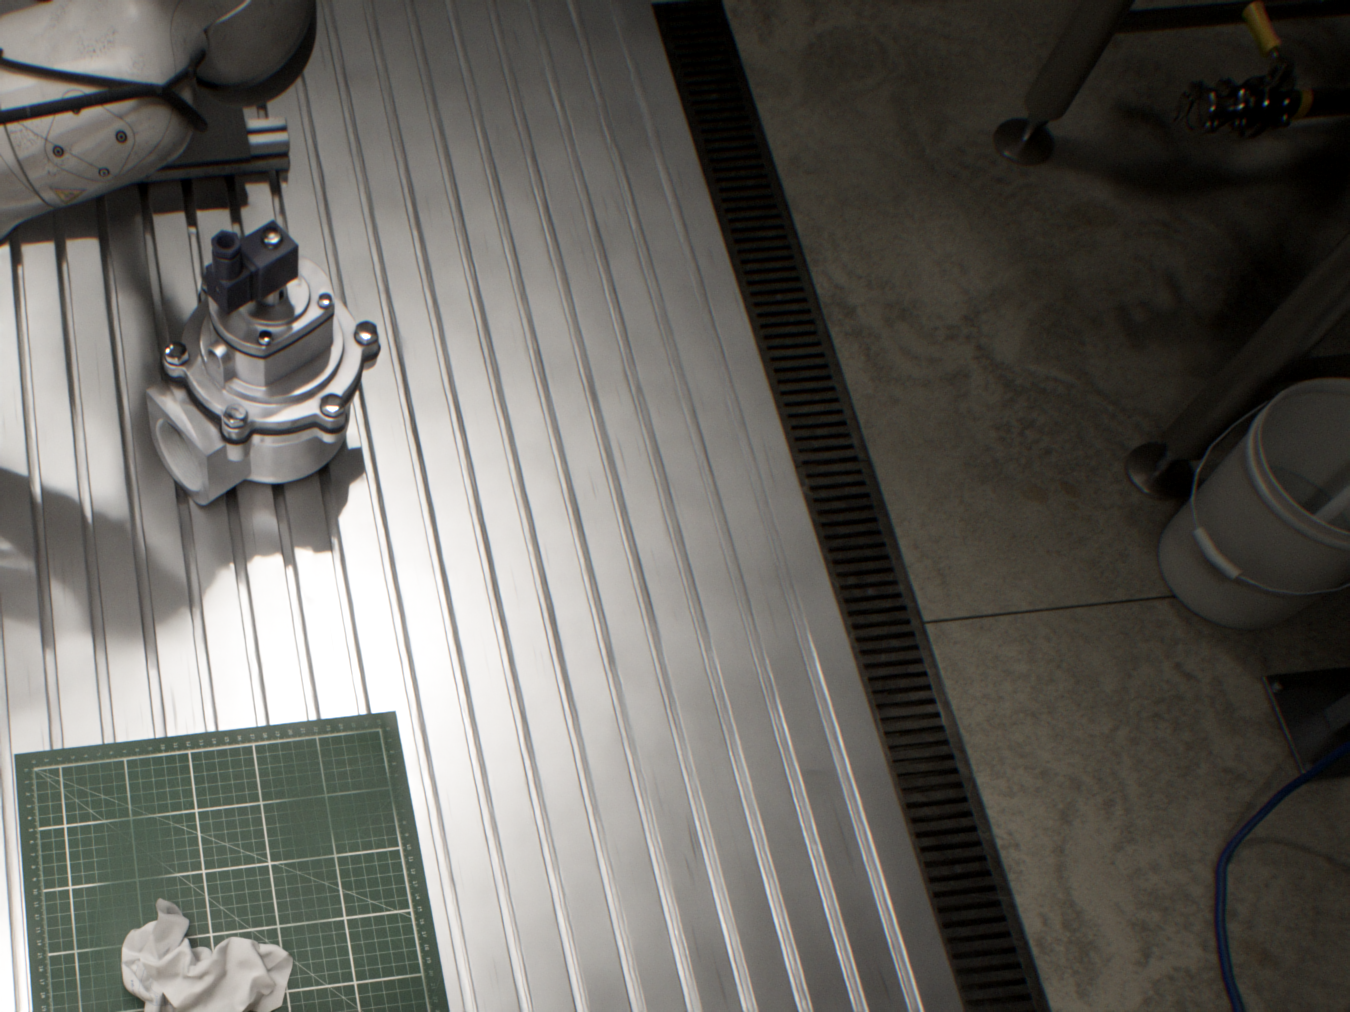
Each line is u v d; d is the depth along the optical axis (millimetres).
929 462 2166
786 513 1085
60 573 1056
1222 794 1973
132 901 961
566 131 1235
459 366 1130
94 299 1148
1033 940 1892
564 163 1209
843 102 2430
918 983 952
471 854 981
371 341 1016
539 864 979
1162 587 2092
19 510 1075
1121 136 2412
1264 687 2032
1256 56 2485
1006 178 2374
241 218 1182
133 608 1046
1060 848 1940
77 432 1116
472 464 1097
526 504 1089
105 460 1093
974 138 2405
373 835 981
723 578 1063
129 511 1077
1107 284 2296
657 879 989
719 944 960
